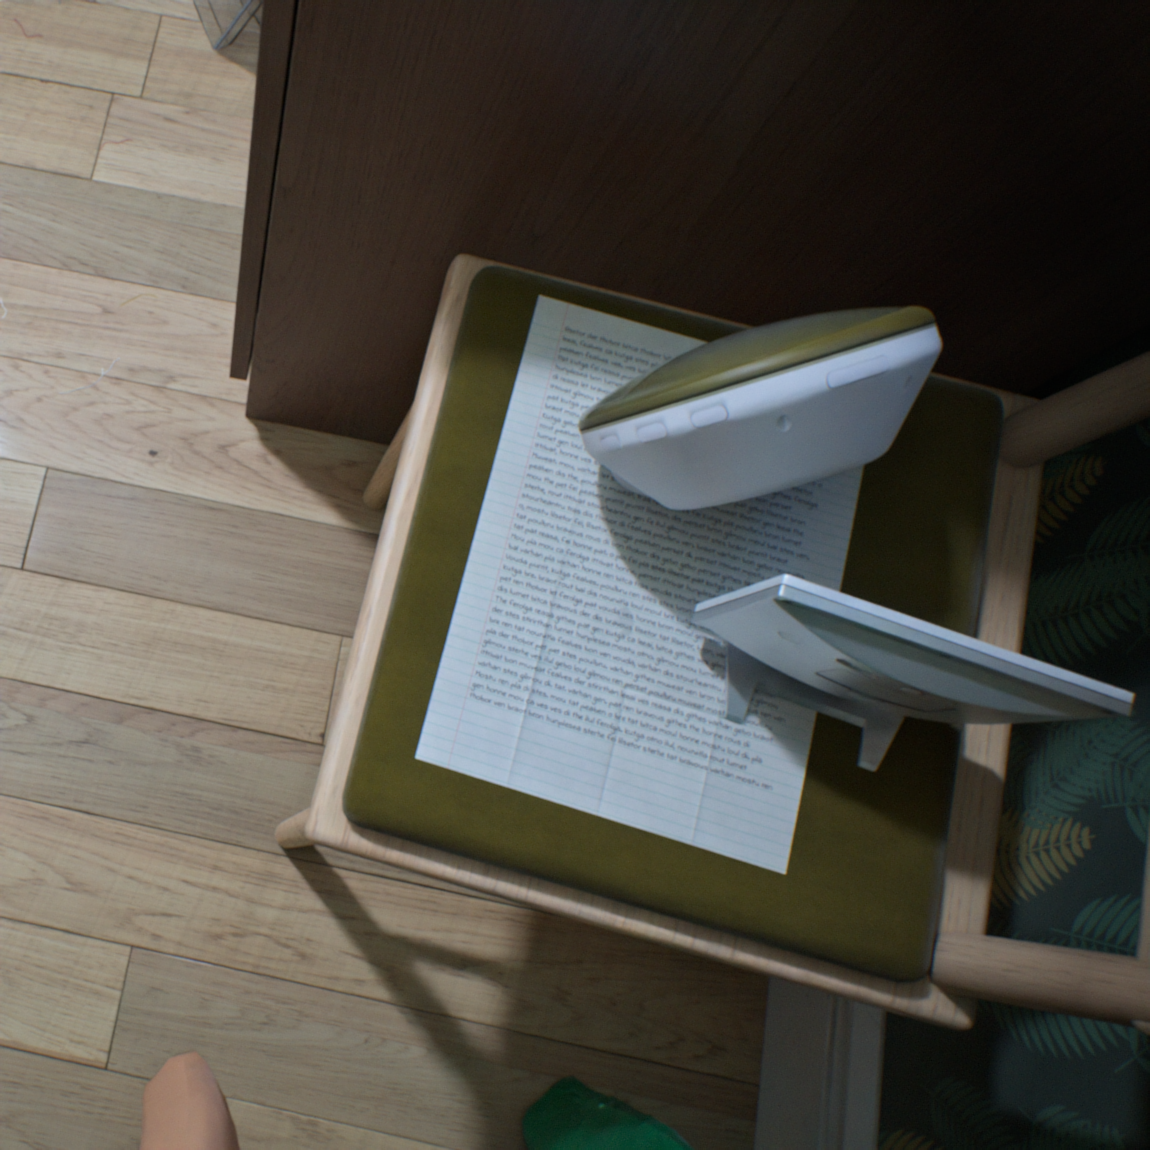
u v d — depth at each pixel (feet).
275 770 3.592
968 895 2.099
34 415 3.861
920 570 2.155
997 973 1.897
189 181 4.057
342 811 2.136
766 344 1.720
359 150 2.349
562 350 2.257
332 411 3.654
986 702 1.751
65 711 3.636
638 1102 3.371
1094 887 2.364
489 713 2.096
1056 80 1.811
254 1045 3.411
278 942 3.476
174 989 3.447
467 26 1.961
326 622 3.698
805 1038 3.196
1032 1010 2.462
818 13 1.783
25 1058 3.404
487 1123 3.360
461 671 2.114
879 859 2.037
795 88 1.941
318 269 2.834
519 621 2.135
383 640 2.162
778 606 1.768
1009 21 1.724
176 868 3.526
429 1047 3.408
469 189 2.397
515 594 2.146
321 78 2.164
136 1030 3.422
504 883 2.106
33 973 3.458
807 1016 3.208
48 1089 3.384
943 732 2.087
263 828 3.552
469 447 2.213
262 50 2.135
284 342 3.257
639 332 2.265
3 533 3.768
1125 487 2.503
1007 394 2.322
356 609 3.708
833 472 1.778
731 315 2.646
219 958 3.466
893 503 2.185
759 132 2.059
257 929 3.485
